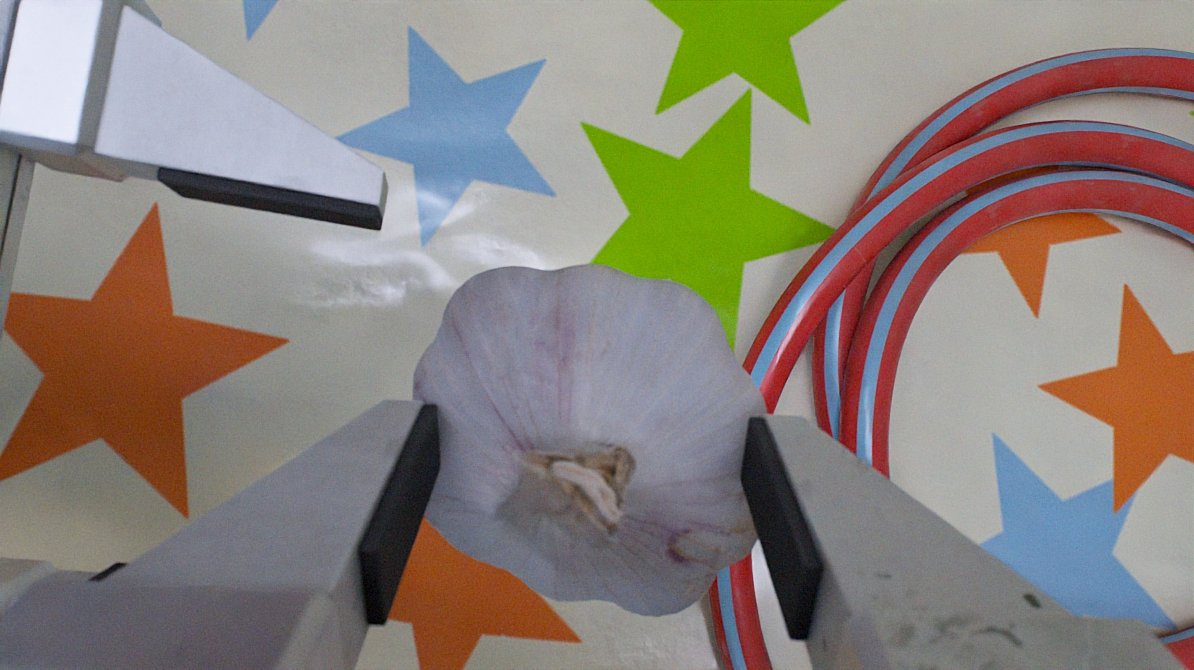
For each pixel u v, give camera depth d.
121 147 0.096
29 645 0.055
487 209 0.222
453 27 0.228
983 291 0.226
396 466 0.084
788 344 0.200
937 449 0.220
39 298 0.215
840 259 0.199
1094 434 0.222
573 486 0.069
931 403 0.222
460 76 0.226
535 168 0.224
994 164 0.206
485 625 0.210
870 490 0.082
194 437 0.212
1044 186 0.215
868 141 0.229
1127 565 0.219
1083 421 0.223
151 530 0.209
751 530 0.109
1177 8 0.238
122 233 0.218
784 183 0.227
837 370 0.208
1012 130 0.210
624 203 0.224
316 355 0.216
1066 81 0.220
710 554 0.104
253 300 0.217
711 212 0.225
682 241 0.224
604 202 0.224
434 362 0.108
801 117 0.229
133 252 0.217
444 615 0.210
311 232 0.220
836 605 0.068
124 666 0.054
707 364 0.103
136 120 0.097
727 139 0.228
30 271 0.215
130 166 0.101
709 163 0.227
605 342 0.099
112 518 0.209
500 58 0.227
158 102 0.097
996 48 0.234
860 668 0.059
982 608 0.065
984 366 0.223
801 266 0.224
